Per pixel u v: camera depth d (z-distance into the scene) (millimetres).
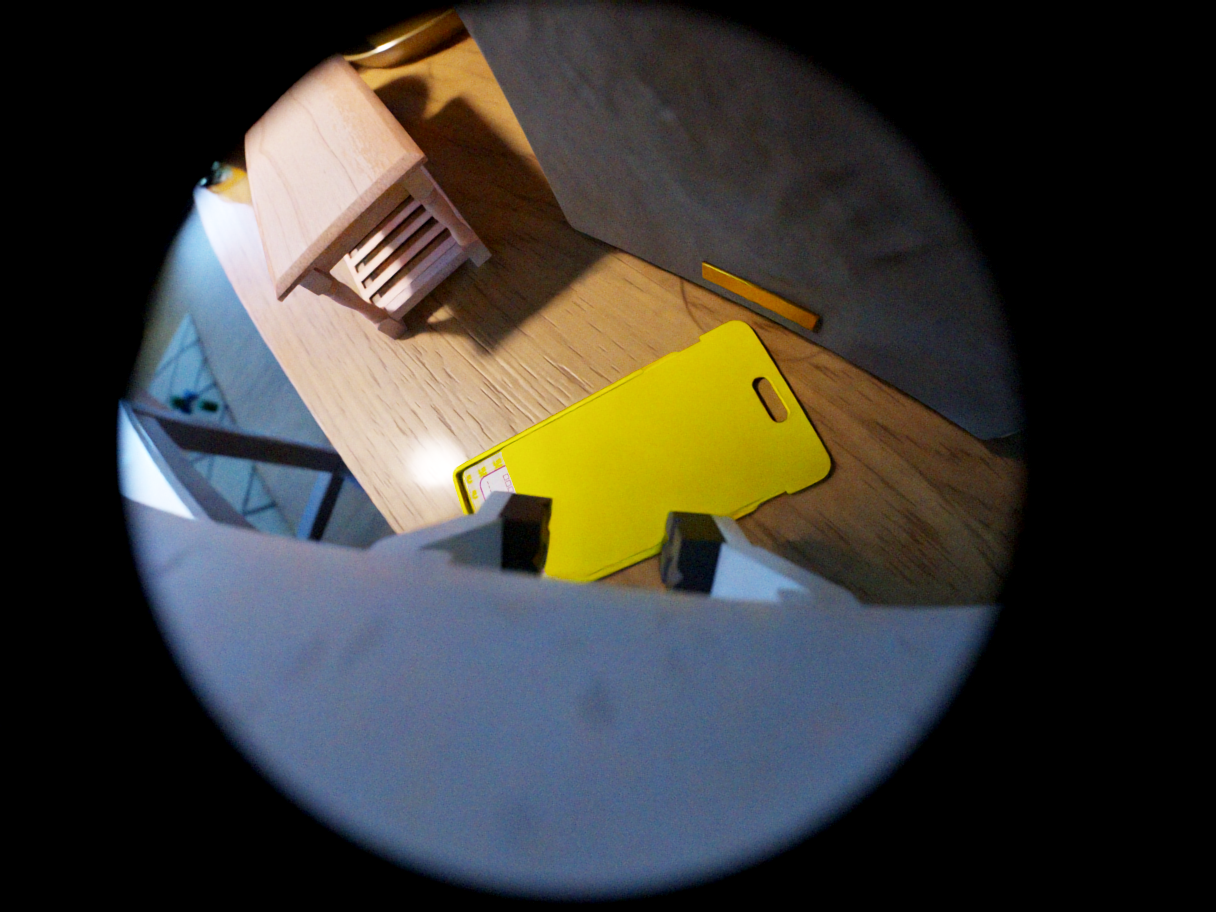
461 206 184
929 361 85
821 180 64
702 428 131
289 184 131
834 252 77
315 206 122
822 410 123
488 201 179
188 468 351
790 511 121
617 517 134
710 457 128
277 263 123
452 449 161
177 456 361
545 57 73
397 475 167
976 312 63
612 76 69
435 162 197
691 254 113
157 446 353
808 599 59
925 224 56
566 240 162
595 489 138
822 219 71
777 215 78
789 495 121
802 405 125
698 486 128
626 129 82
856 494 116
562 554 137
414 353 176
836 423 121
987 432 89
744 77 54
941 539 106
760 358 129
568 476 142
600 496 137
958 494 106
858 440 118
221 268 1392
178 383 1330
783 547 119
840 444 119
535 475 146
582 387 149
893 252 67
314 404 191
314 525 721
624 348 146
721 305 138
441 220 146
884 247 67
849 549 114
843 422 120
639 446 136
